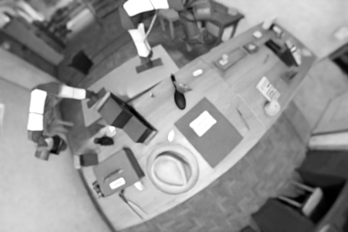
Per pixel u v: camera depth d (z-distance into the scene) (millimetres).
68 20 3697
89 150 660
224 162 516
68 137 1839
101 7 2164
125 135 638
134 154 604
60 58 2566
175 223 1215
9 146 734
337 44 352
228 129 525
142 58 633
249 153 1275
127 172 497
